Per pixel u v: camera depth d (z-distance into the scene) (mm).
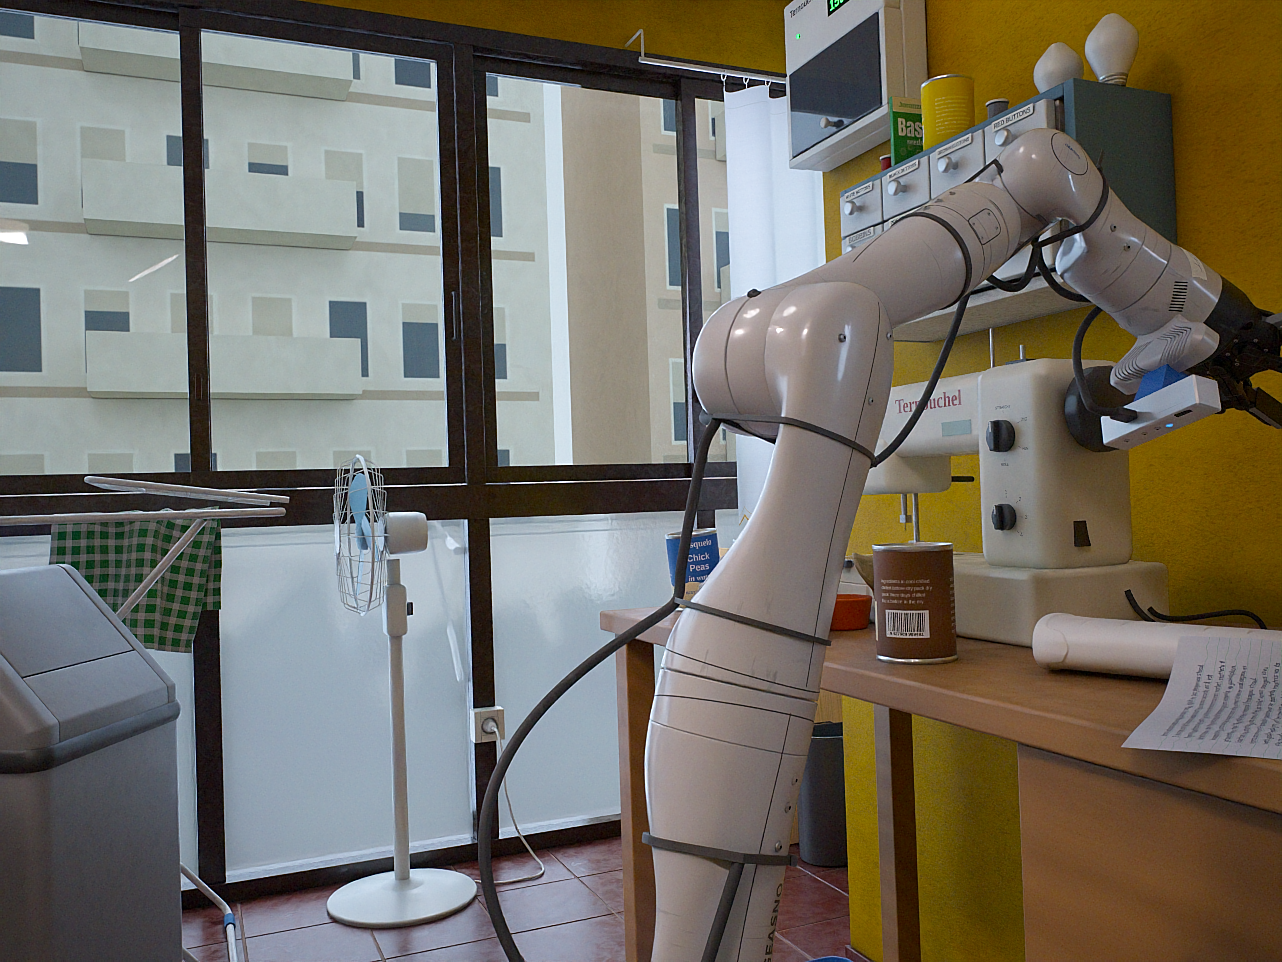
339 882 2624
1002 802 1606
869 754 1917
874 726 1717
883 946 1709
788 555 581
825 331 591
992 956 1634
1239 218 1226
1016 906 1584
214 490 1984
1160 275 825
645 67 3044
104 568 2172
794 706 576
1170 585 1324
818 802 2622
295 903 2499
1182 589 1308
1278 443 1189
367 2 2735
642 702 1512
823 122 1811
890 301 716
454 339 2786
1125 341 1378
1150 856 688
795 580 581
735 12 3168
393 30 2759
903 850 1682
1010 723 779
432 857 2717
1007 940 1603
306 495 2627
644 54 3044
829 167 1960
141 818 1579
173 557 1963
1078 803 742
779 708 571
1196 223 1278
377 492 2695
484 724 2743
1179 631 825
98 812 1475
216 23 2597
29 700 1384
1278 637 778
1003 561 1125
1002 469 1120
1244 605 1232
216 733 2534
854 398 600
